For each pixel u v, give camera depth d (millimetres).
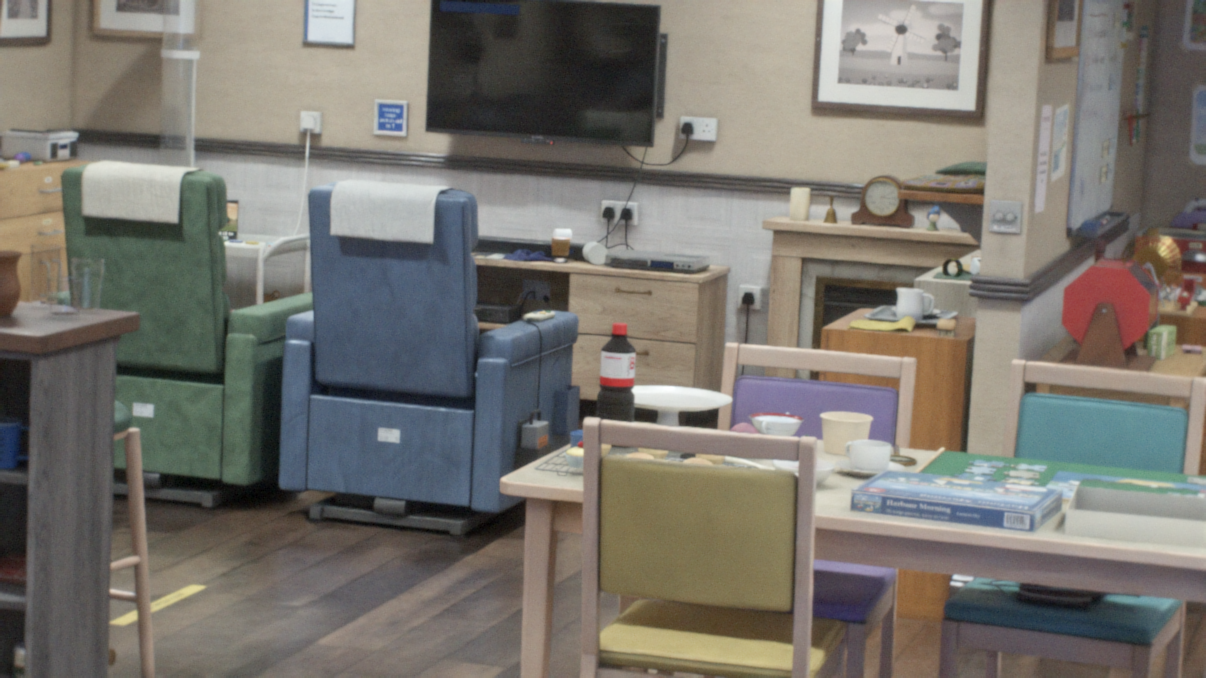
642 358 10464
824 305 10519
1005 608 5705
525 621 5431
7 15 10988
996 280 7332
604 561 5117
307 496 8879
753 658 5167
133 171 8407
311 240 8283
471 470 8316
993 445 7408
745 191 10772
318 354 8395
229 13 11334
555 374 8719
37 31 11237
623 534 5085
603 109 10775
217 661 6740
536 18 10813
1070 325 7385
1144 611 5724
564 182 10989
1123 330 7345
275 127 11333
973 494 5221
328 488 8453
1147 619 5657
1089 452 6079
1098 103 8557
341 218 8190
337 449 8429
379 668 6750
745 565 5037
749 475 4989
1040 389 7403
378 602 7450
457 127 10963
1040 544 5054
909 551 5198
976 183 7692
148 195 8372
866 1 10535
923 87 10508
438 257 8162
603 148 10924
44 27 11290
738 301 10799
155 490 8646
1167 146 10270
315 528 8383
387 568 7876
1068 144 8023
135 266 8480
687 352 10408
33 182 10424
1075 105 8104
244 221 11423
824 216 10690
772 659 5166
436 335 8244
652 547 5071
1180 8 10198
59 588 5770
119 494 8758
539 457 8392
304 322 8448
